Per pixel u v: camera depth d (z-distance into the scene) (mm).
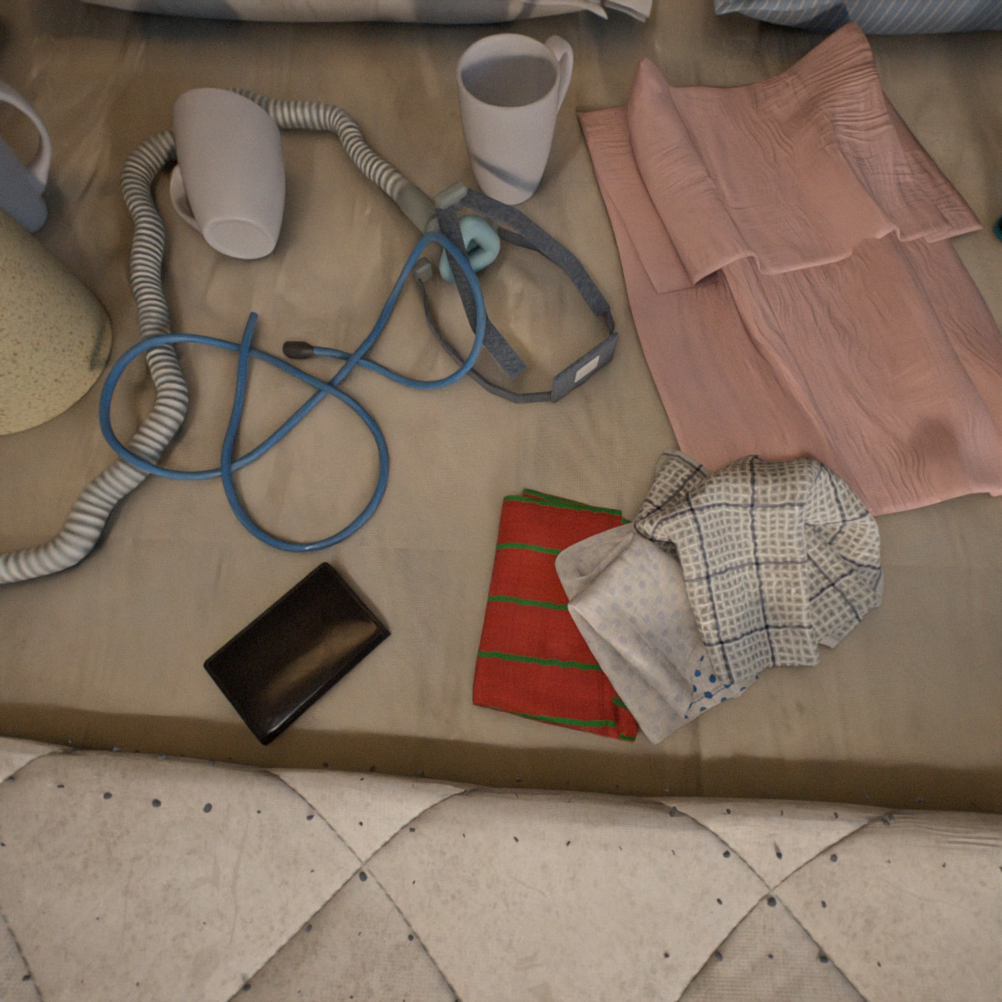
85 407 471
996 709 406
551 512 441
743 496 391
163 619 419
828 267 520
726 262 487
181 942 332
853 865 328
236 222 471
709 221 497
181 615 420
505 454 464
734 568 402
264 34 612
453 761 391
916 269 520
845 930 334
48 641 413
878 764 393
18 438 463
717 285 512
